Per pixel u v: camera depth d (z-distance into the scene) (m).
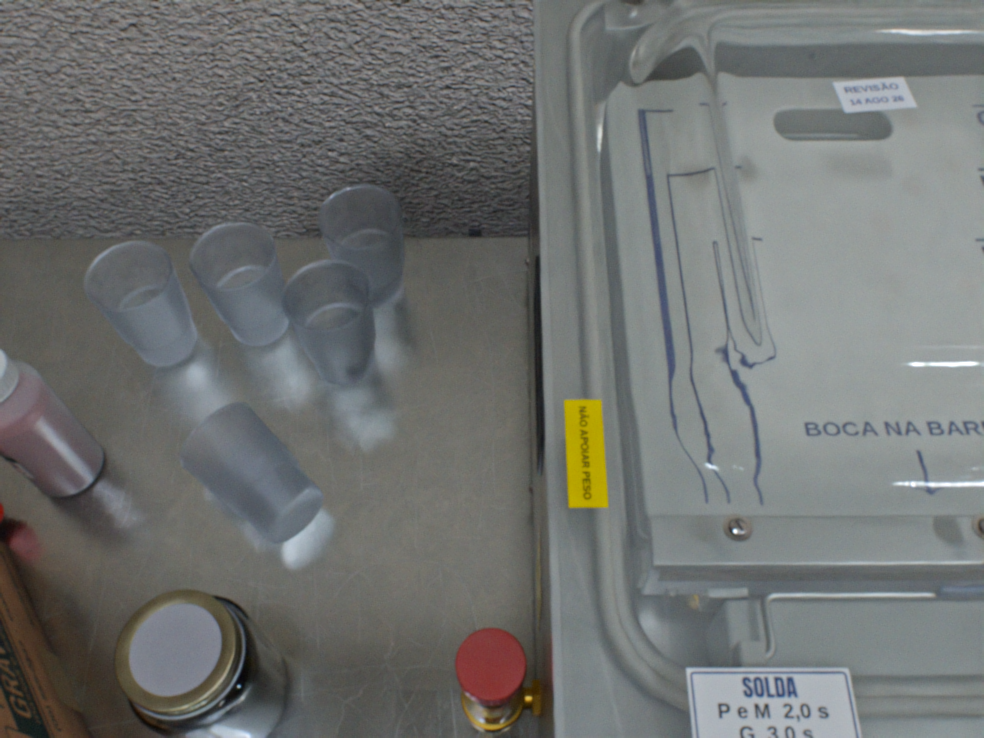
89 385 0.794
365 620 0.688
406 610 0.691
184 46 0.813
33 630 0.661
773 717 0.331
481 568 0.708
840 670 0.339
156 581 0.705
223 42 0.809
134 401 0.786
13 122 0.891
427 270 0.855
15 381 0.635
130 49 0.816
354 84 0.850
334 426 0.772
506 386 0.790
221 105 0.872
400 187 0.970
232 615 0.577
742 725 0.329
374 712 0.654
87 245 0.873
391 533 0.723
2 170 0.949
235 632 0.557
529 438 0.764
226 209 1.001
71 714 0.634
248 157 0.932
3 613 0.620
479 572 0.706
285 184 0.967
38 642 0.656
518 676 0.502
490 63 0.829
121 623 0.688
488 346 0.811
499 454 0.757
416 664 0.671
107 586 0.703
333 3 0.774
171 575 0.707
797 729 0.329
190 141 0.913
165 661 0.549
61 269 0.859
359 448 0.761
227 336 0.819
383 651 0.676
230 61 0.827
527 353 0.807
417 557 0.712
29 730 0.544
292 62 0.828
